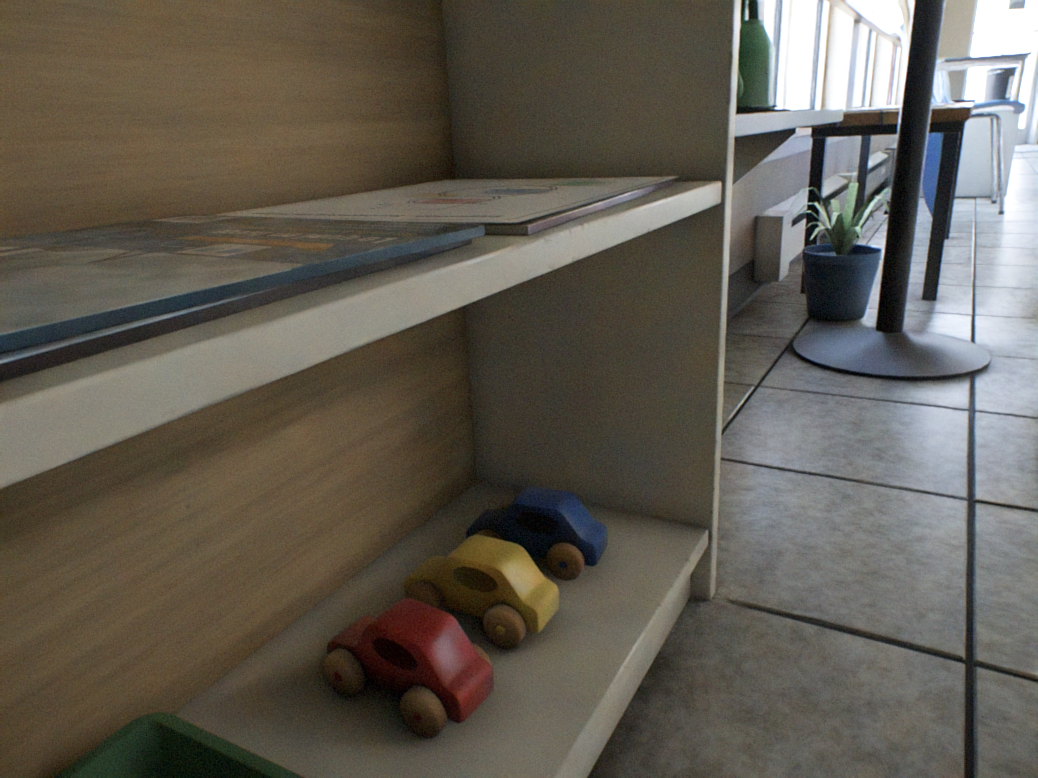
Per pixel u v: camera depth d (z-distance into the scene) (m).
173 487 0.505
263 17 0.524
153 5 0.455
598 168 0.670
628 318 0.700
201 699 0.539
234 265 0.261
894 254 1.404
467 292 0.312
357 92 0.611
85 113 0.427
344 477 0.653
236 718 0.519
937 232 1.805
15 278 0.254
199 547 0.529
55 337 0.191
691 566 0.685
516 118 0.693
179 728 0.451
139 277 0.246
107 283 0.238
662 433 0.719
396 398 0.702
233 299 0.233
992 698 0.615
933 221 1.802
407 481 0.733
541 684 0.536
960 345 1.453
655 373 0.704
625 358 0.714
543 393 0.770
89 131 0.430
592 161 0.670
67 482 0.443
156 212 0.471
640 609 0.612
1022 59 3.858
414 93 0.673
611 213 0.443
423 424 0.745
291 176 0.562
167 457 0.498
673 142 0.632
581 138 0.669
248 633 0.579
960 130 1.723
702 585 0.749
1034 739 0.574
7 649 0.426
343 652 0.527
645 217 0.480
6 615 0.423
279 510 0.591
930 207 2.816
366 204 0.506
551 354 0.752
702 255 0.649
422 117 0.687
